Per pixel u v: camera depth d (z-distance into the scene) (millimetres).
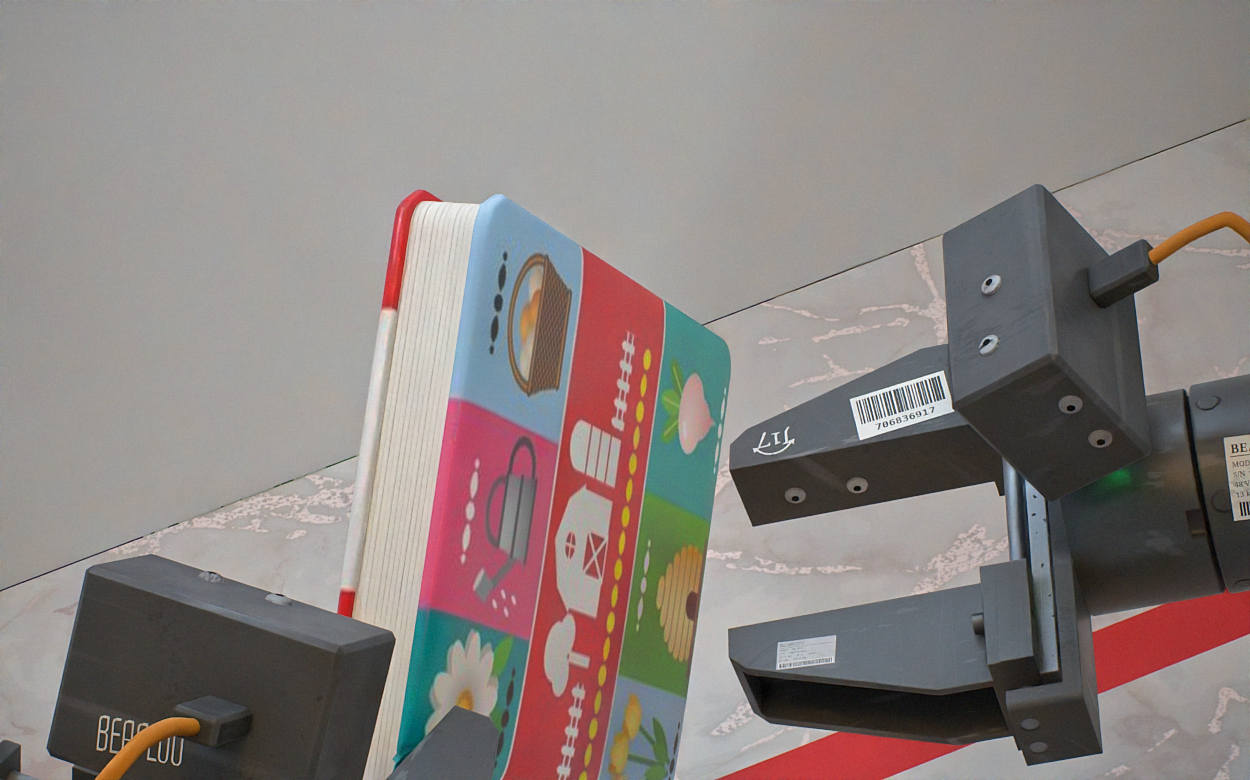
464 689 903
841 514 1410
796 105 1429
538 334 929
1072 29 1466
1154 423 918
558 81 1367
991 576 912
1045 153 1510
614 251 1442
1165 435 915
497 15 1332
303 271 1379
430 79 1340
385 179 1364
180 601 771
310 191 1353
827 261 1499
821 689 940
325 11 1297
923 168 1485
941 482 979
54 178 1297
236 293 1372
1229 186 1521
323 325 1403
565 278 944
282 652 763
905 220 1502
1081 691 884
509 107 1366
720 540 1407
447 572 887
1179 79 1514
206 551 1432
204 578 792
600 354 972
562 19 1347
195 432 1413
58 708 782
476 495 899
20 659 1401
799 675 918
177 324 1370
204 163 1322
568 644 967
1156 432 916
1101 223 1513
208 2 1272
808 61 1416
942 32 1436
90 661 779
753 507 989
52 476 1397
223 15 1279
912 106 1457
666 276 1465
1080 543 916
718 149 1428
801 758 1325
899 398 976
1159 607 1359
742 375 1471
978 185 1506
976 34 1445
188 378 1392
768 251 1480
